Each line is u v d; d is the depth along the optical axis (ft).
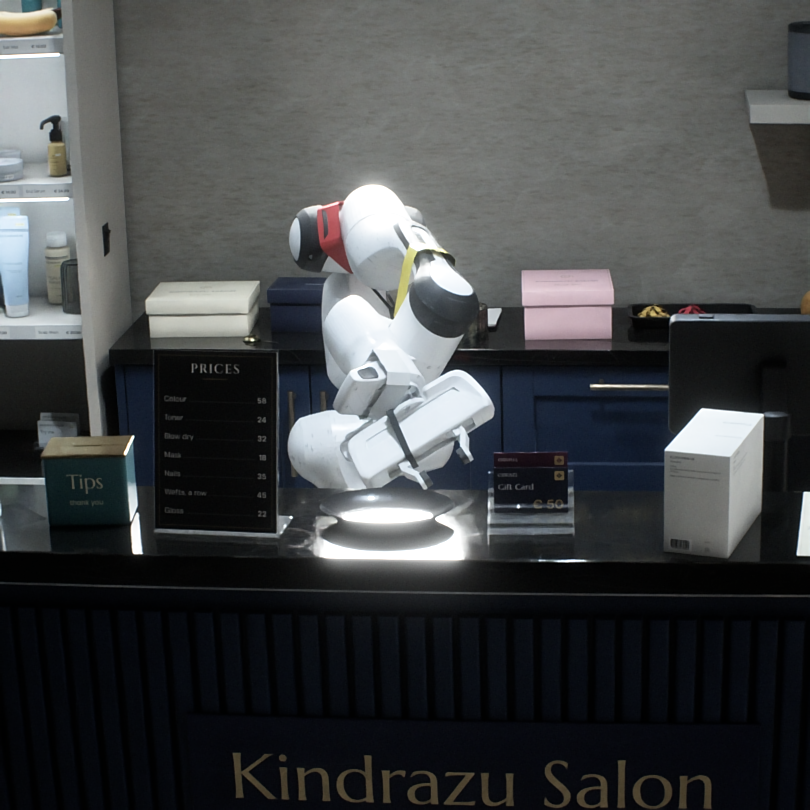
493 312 13.023
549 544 7.493
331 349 9.198
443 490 8.103
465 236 13.197
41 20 12.382
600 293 12.331
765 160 12.810
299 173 13.200
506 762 7.747
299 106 13.066
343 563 7.435
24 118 13.208
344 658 7.717
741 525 7.439
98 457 7.732
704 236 13.007
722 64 12.660
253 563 7.477
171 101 13.154
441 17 12.784
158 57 13.075
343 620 7.672
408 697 7.739
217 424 7.633
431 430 8.815
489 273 13.252
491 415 8.876
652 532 7.574
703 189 12.916
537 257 13.182
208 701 7.842
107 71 12.857
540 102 12.874
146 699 7.924
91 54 12.472
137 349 12.548
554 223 13.101
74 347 13.648
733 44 12.613
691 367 8.213
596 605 7.579
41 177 12.750
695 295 13.131
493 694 7.688
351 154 13.122
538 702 7.727
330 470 10.137
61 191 12.509
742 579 7.271
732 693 7.573
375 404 8.943
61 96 13.135
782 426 8.084
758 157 12.810
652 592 7.327
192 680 7.841
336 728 7.788
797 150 12.765
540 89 12.849
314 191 13.225
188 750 7.918
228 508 7.655
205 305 12.690
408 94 12.960
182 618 7.747
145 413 12.709
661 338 12.404
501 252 13.200
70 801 8.058
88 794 8.037
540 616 7.595
